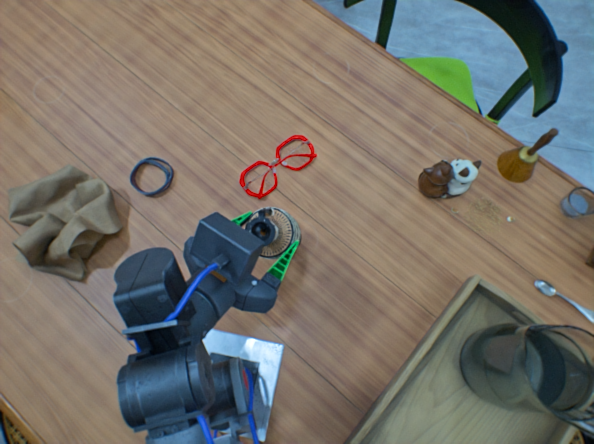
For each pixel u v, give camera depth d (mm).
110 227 727
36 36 882
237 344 696
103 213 721
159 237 759
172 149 805
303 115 820
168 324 396
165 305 397
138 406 367
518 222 754
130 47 870
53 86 848
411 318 712
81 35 881
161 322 406
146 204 776
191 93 838
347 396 680
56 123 825
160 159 786
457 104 820
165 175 791
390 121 813
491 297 695
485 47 1734
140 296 388
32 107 836
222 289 487
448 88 1136
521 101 1664
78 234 686
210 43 869
